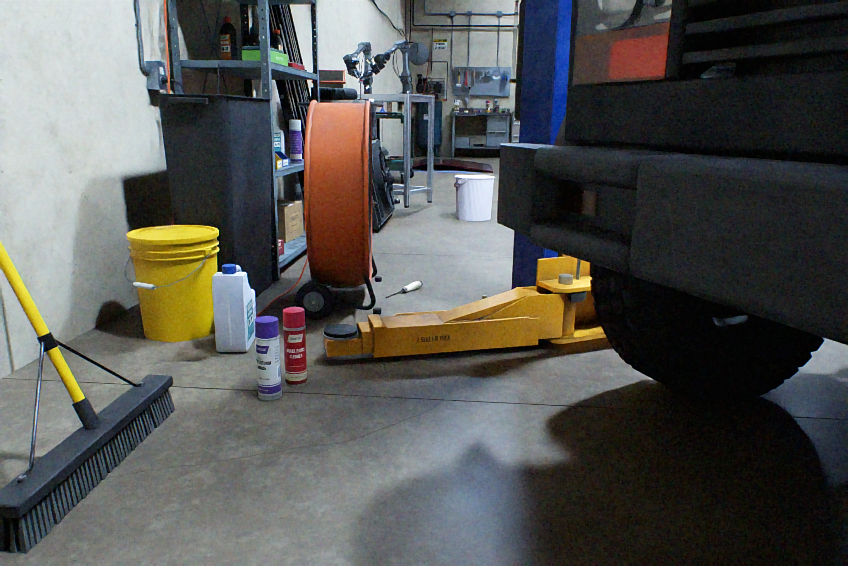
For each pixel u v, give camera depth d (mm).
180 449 1551
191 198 2447
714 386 1740
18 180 1994
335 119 2494
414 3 12958
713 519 1307
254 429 1655
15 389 1874
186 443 1580
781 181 804
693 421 1732
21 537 1175
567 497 1376
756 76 994
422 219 5099
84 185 2333
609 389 1931
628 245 1085
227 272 2127
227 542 1216
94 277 2414
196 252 2234
